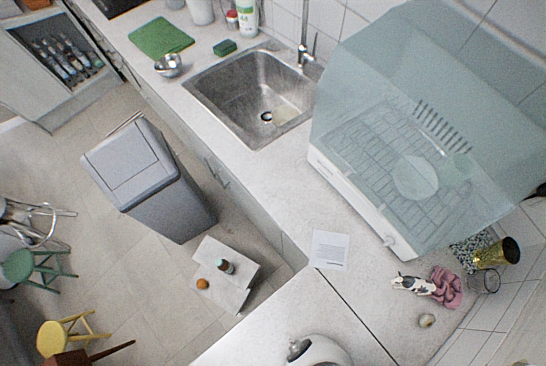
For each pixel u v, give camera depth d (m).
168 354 1.346
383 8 0.415
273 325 0.543
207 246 1.161
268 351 0.533
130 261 1.445
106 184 0.750
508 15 0.310
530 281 0.418
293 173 0.614
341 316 0.549
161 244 1.468
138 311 1.388
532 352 0.300
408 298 0.558
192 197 1.074
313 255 0.573
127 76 1.452
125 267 1.438
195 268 1.443
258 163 0.618
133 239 1.473
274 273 1.444
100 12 0.768
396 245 0.531
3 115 1.691
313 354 0.404
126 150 0.716
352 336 0.541
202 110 0.655
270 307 0.550
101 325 1.364
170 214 1.089
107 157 0.696
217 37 0.739
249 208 1.053
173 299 1.406
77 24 1.323
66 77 1.486
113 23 0.759
